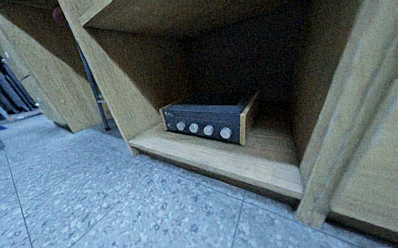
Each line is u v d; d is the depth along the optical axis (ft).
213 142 1.287
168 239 0.828
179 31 1.803
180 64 2.327
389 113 0.378
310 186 0.659
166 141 1.454
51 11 2.460
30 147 2.636
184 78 2.477
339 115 0.478
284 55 1.748
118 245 0.842
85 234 0.936
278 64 1.824
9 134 3.839
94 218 1.036
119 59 1.421
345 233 0.722
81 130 3.059
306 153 0.750
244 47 1.938
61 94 2.702
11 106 5.980
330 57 0.586
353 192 0.519
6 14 2.064
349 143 0.500
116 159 1.747
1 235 1.031
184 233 0.844
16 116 5.727
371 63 0.387
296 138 1.059
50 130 3.531
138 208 1.054
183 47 2.346
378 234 0.686
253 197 0.986
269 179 0.813
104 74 1.313
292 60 1.730
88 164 1.745
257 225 0.820
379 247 0.654
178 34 1.953
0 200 1.390
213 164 1.010
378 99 0.412
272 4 1.395
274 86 1.969
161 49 1.913
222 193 1.056
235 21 1.794
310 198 0.689
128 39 1.481
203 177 1.236
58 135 3.041
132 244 0.835
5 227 1.089
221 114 1.109
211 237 0.802
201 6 1.143
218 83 2.401
